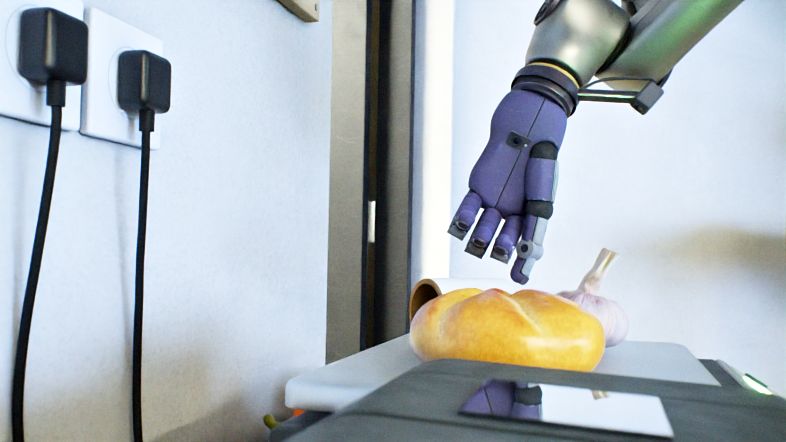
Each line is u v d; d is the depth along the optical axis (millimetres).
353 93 1676
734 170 2007
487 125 1763
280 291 817
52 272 479
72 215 496
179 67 619
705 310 1965
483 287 520
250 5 742
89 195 513
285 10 823
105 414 531
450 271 1723
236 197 717
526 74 715
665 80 751
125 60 520
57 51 432
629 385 275
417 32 1743
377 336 1707
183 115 626
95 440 521
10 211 444
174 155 613
